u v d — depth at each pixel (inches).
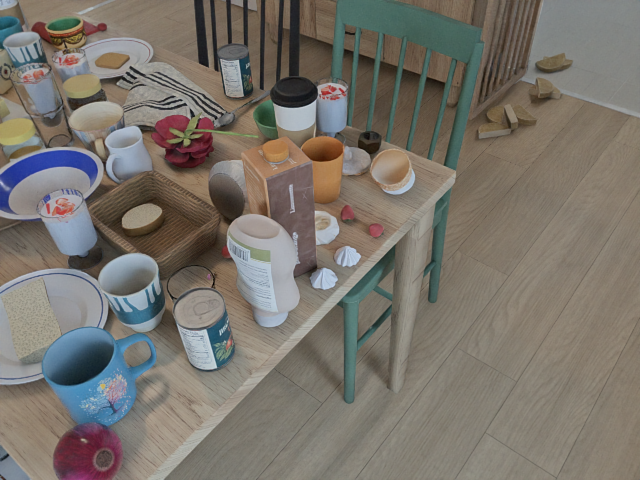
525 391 61.87
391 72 111.45
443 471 56.04
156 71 51.84
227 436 59.38
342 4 54.41
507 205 83.10
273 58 117.11
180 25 129.68
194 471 56.88
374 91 57.34
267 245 27.77
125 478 26.76
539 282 72.63
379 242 37.17
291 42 66.02
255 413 61.11
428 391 62.27
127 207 39.16
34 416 29.19
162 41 124.29
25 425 28.85
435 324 68.55
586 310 69.27
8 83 52.50
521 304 70.24
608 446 57.26
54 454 25.24
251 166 29.99
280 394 62.62
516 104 101.92
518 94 104.24
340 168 38.34
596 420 59.25
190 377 30.50
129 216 38.26
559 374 63.20
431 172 42.11
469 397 61.59
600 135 94.47
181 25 129.66
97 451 24.93
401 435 58.81
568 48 115.91
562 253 76.03
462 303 70.66
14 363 31.04
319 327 68.82
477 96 92.73
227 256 35.90
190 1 139.05
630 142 92.84
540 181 86.67
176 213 39.31
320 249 36.90
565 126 96.62
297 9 63.78
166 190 38.92
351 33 102.12
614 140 93.36
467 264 75.22
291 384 63.45
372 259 36.51
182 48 121.63
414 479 55.59
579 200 83.34
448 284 72.90
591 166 88.80
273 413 61.04
